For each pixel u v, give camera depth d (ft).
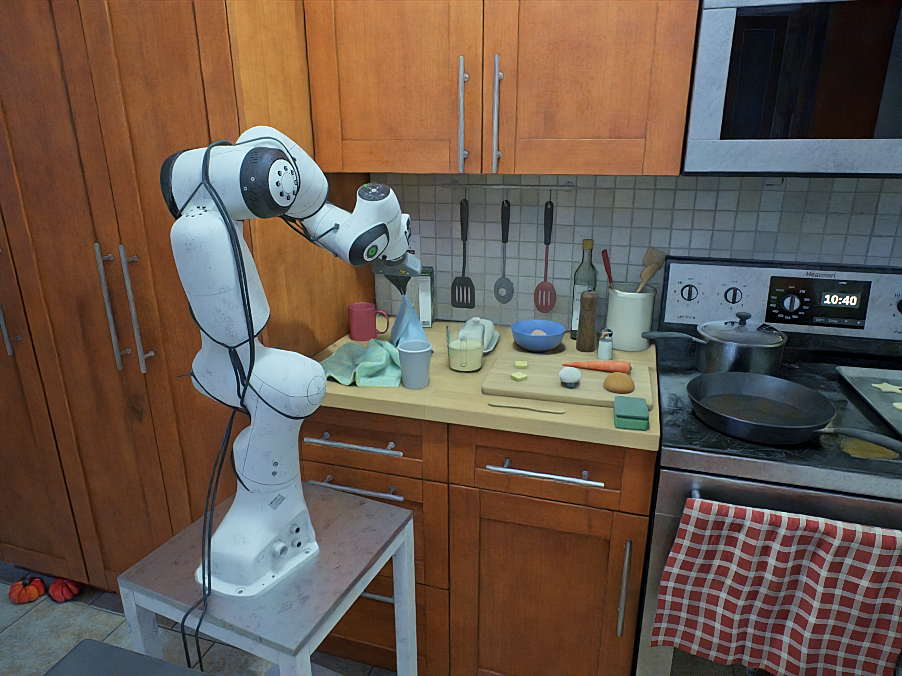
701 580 3.781
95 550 6.113
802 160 3.846
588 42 4.182
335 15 4.651
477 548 4.623
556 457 4.209
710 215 5.291
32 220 5.051
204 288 2.835
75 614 6.407
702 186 5.242
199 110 4.264
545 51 4.281
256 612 3.127
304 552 3.545
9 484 6.249
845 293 4.964
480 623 4.869
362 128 4.860
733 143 3.933
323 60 4.763
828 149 3.786
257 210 2.848
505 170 4.596
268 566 3.356
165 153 4.457
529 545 4.499
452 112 4.584
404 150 4.787
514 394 4.420
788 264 5.068
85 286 5.097
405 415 4.399
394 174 6.052
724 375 4.490
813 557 3.539
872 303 4.920
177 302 4.849
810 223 5.078
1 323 5.316
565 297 5.905
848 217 4.981
